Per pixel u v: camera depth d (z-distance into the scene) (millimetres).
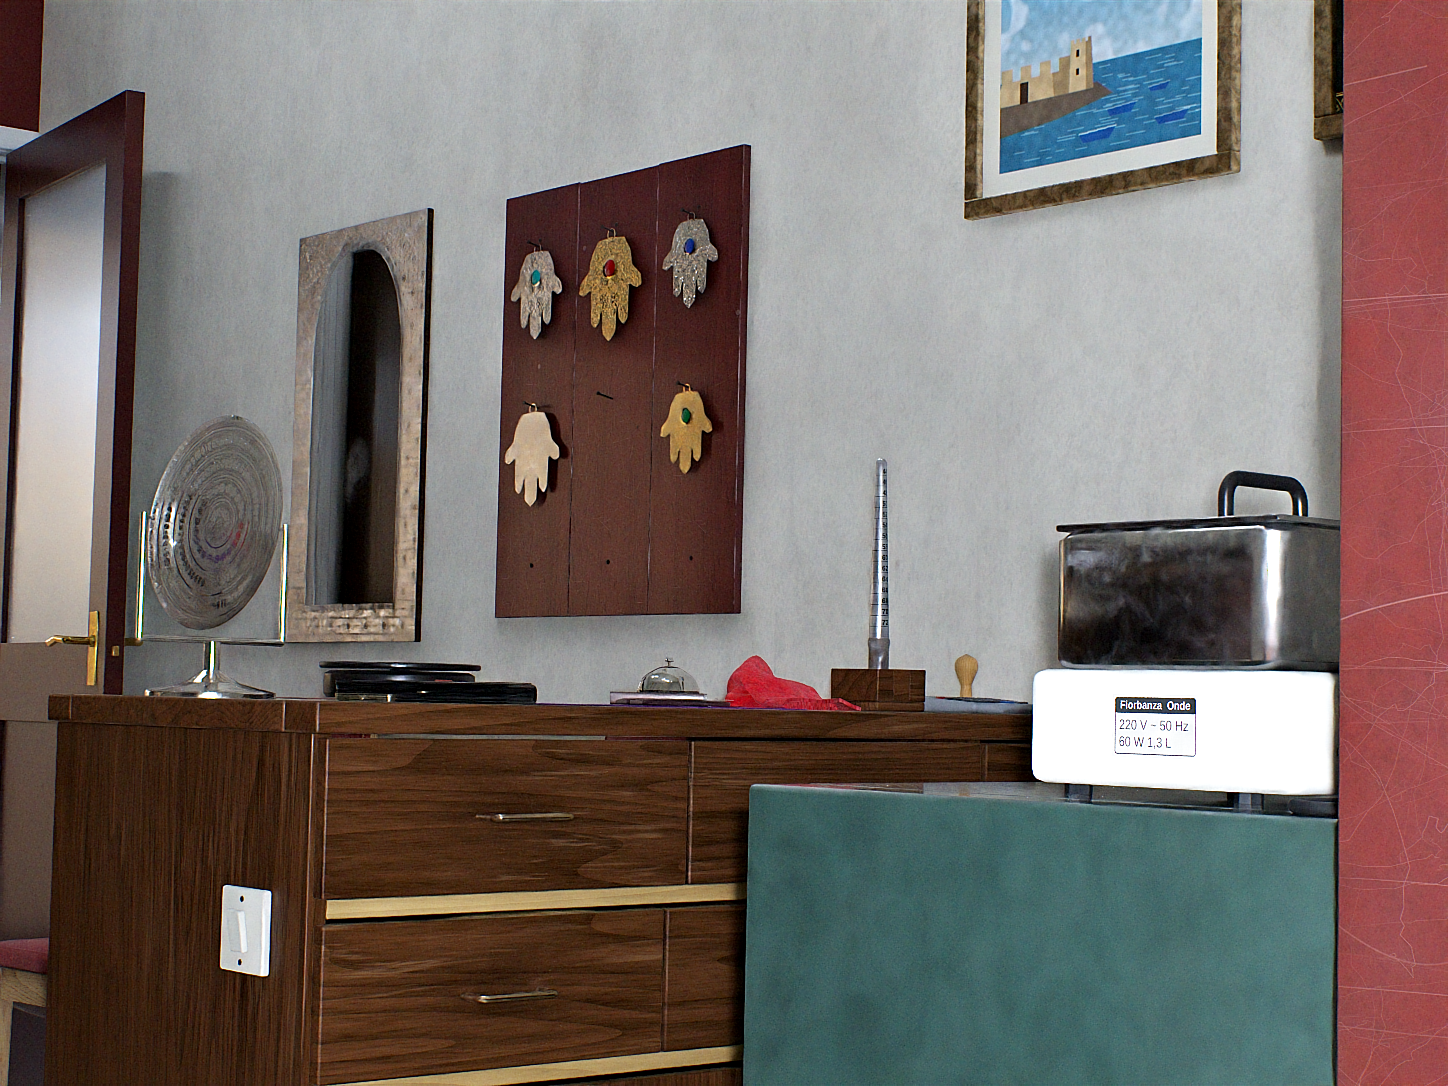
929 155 3504
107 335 5032
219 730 2425
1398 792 1026
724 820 2597
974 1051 1313
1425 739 1018
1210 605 1331
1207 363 3109
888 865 1370
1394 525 1035
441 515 4375
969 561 3399
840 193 3640
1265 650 1305
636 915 2515
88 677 5001
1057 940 1274
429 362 4432
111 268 5034
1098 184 3237
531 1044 2423
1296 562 1308
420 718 2351
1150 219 3192
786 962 1428
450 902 2390
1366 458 1048
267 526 2748
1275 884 1174
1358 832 1040
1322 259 2986
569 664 4068
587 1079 3128
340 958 2284
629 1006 2505
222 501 2694
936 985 1337
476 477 4301
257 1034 2337
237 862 2384
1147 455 3173
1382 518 1040
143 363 5255
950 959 1330
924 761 2795
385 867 2320
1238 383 3070
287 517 4772
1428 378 1027
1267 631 1305
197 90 5146
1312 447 2981
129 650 5226
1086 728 1391
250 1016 2349
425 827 2350
